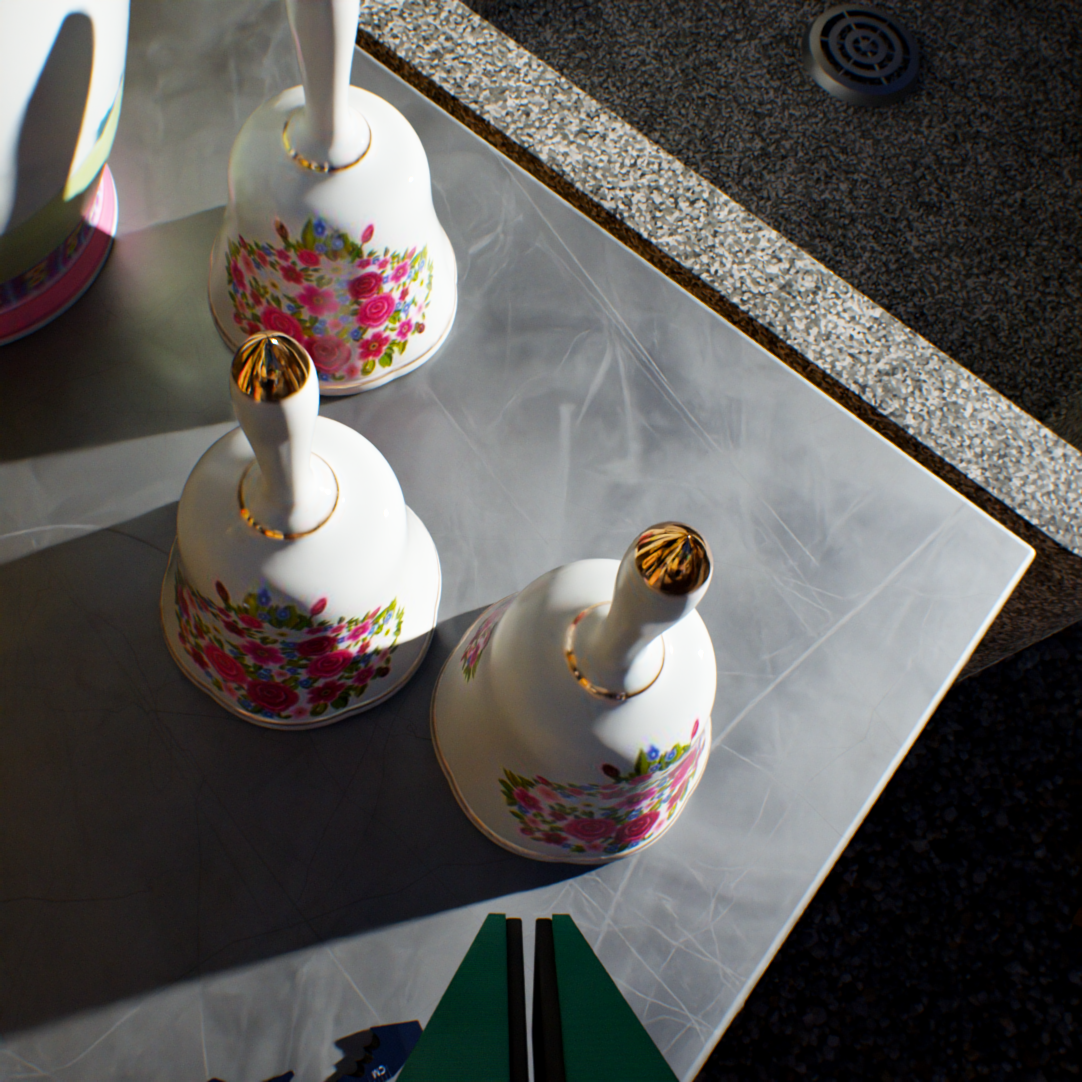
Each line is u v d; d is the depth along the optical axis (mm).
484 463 367
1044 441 466
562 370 382
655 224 481
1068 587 471
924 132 726
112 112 316
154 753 324
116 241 380
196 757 325
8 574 337
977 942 1203
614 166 489
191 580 290
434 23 504
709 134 705
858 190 704
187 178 391
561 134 491
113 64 297
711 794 339
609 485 370
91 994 301
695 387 386
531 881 324
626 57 719
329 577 281
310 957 311
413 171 327
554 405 377
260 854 318
